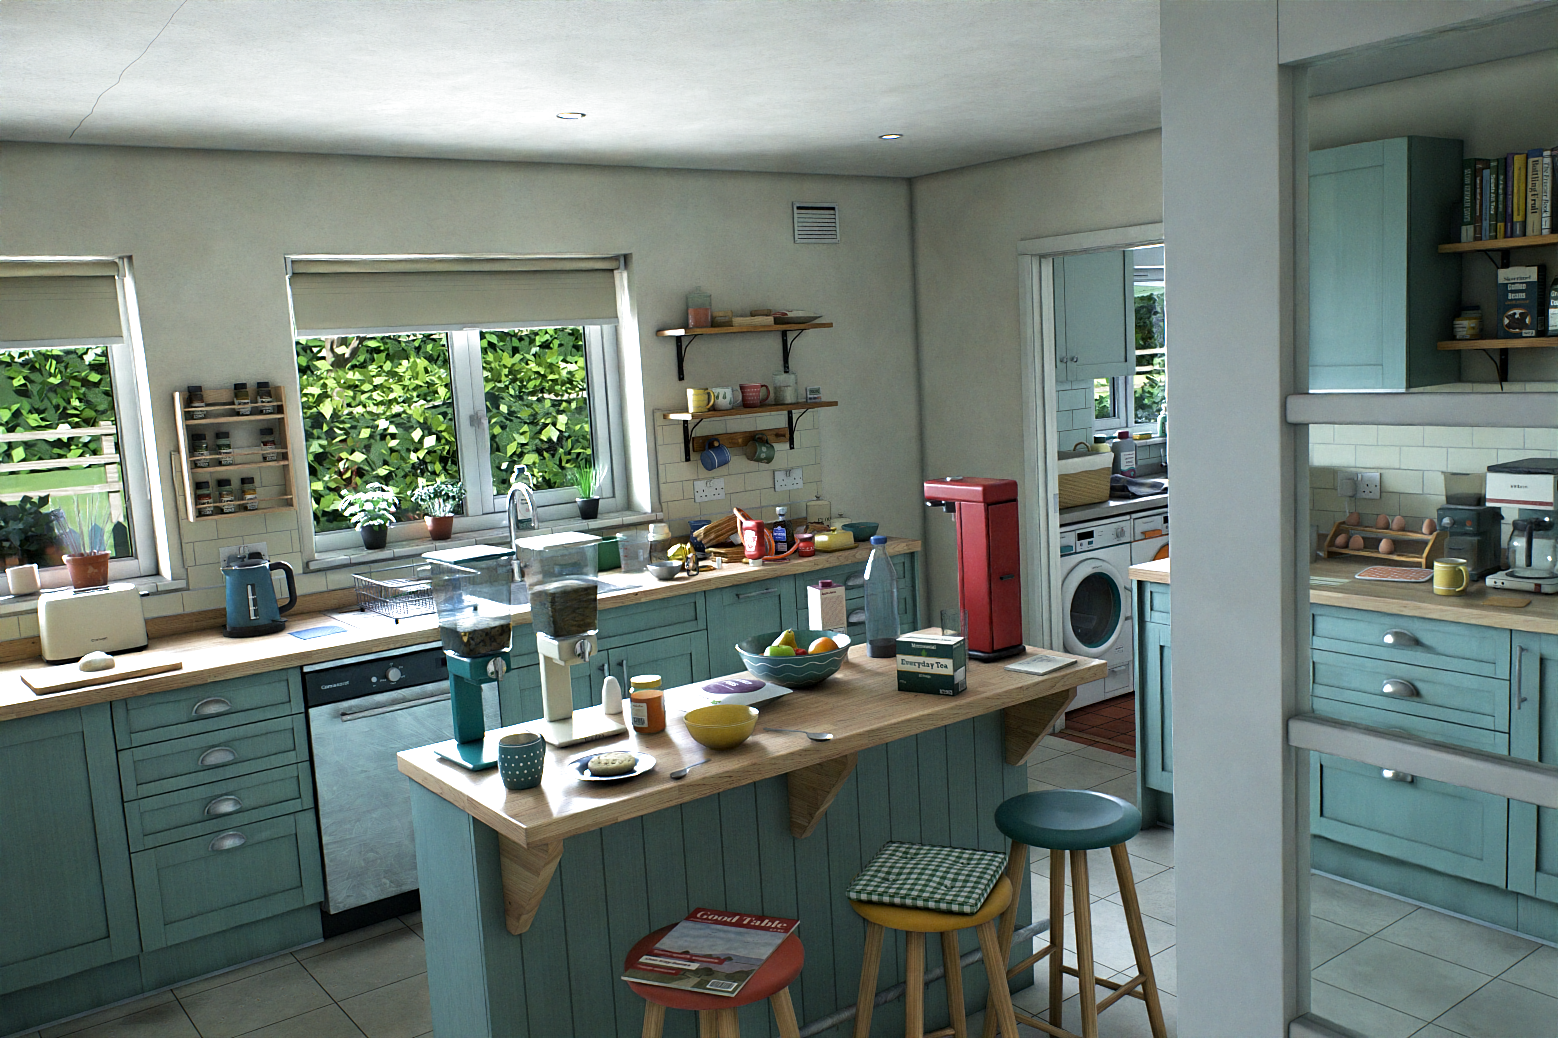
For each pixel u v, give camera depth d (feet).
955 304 18.680
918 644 9.594
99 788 11.468
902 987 9.987
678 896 9.019
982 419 18.537
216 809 12.000
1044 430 17.809
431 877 8.754
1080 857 9.104
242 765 12.181
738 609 15.480
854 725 8.926
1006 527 10.378
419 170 14.721
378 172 14.447
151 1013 11.696
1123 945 11.939
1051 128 15.159
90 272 12.971
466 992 8.496
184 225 13.308
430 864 8.738
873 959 8.538
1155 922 12.362
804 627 16.064
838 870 9.877
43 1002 11.518
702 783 8.033
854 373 18.720
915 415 19.481
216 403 13.614
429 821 8.651
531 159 15.272
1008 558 10.417
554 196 15.731
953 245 18.567
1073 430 21.562
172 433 13.382
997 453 18.386
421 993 11.783
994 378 18.254
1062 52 11.045
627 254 16.526
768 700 9.391
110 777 11.515
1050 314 17.724
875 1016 10.216
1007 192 17.641
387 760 12.976
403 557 14.935
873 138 15.151
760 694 9.359
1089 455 19.944
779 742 8.639
